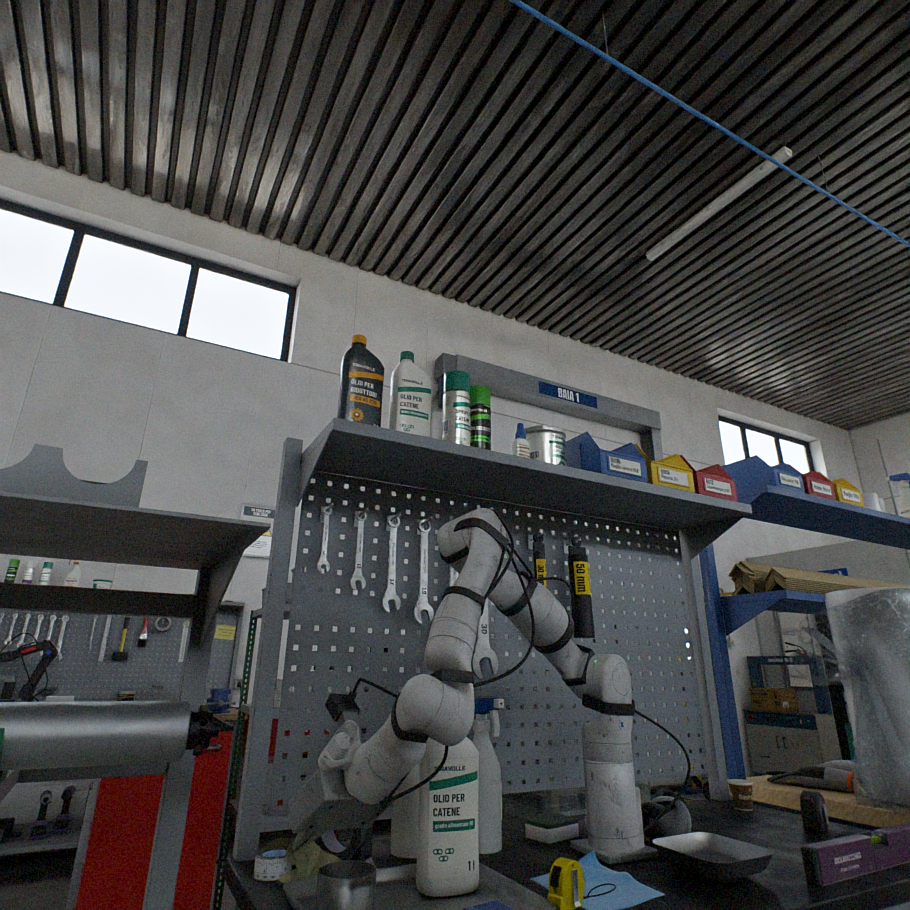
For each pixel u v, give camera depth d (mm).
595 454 1403
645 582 1643
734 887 908
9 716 703
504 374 6780
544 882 913
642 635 1580
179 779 969
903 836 1059
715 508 1539
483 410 1375
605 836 1045
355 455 1196
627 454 1516
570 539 1562
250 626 2892
